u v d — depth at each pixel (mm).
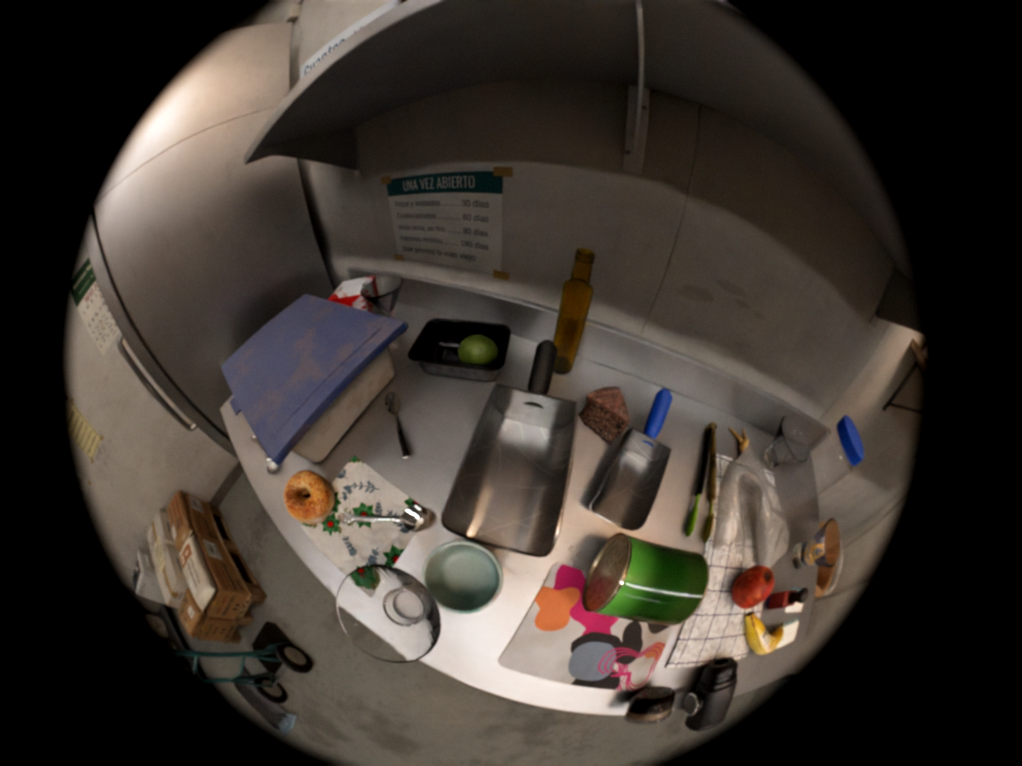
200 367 360
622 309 410
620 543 210
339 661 399
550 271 433
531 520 288
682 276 311
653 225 286
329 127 271
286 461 326
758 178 134
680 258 295
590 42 74
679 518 262
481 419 319
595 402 349
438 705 315
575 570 234
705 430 361
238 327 464
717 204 205
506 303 505
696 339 361
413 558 249
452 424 399
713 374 358
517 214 383
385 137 346
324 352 356
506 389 349
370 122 323
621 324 431
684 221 254
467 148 324
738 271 244
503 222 406
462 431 390
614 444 365
